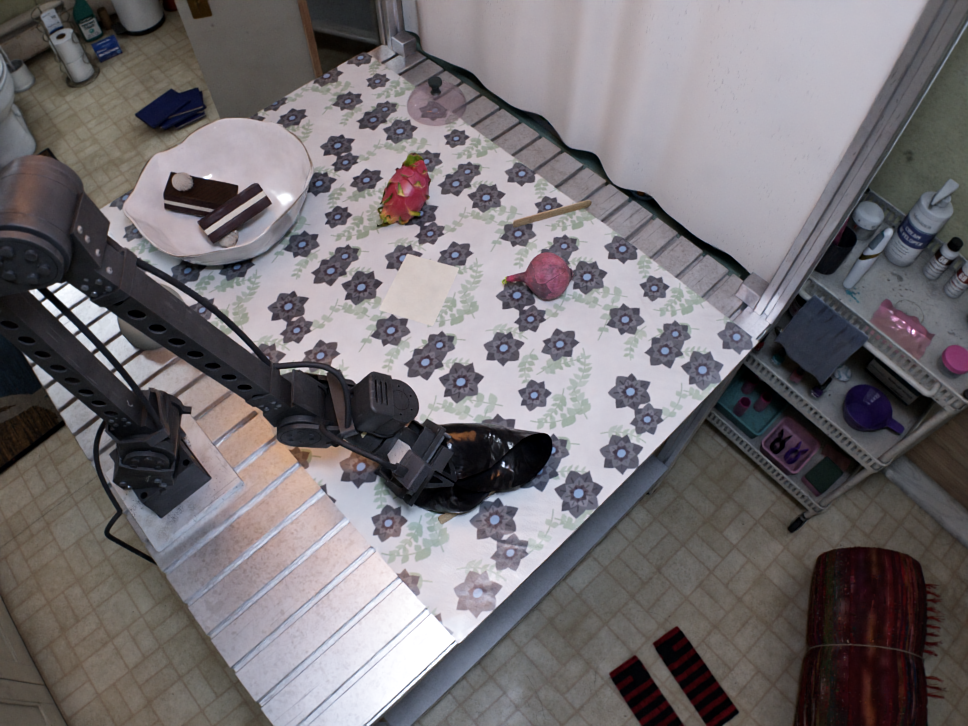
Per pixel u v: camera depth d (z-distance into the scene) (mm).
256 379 714
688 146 1063
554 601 1732
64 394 1032
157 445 787
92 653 1658
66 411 1017
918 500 1844
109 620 1701
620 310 1101
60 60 2644
